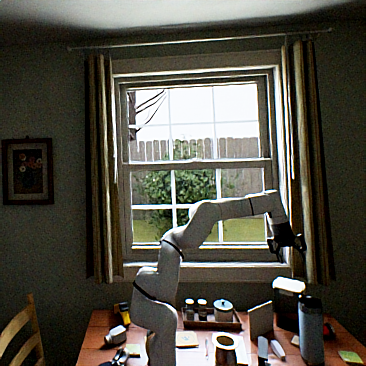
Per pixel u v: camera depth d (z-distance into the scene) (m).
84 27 1.617
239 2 1.386
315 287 1.653
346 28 1.665
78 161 1.801
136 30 1.693
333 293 1.644
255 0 1.371
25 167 1.826
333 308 1.642
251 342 1.370
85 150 1.698
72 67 1.817
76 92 1.811
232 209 1.257
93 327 1.525
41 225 1.816
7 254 1.834
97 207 1.623
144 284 1.159
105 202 1.616
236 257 1.762
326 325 1.398
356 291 1.632
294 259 1.609
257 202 1.238
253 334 1.393
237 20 1.604
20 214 1.831
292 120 1.627
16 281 1.825
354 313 1.631
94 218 1.623
